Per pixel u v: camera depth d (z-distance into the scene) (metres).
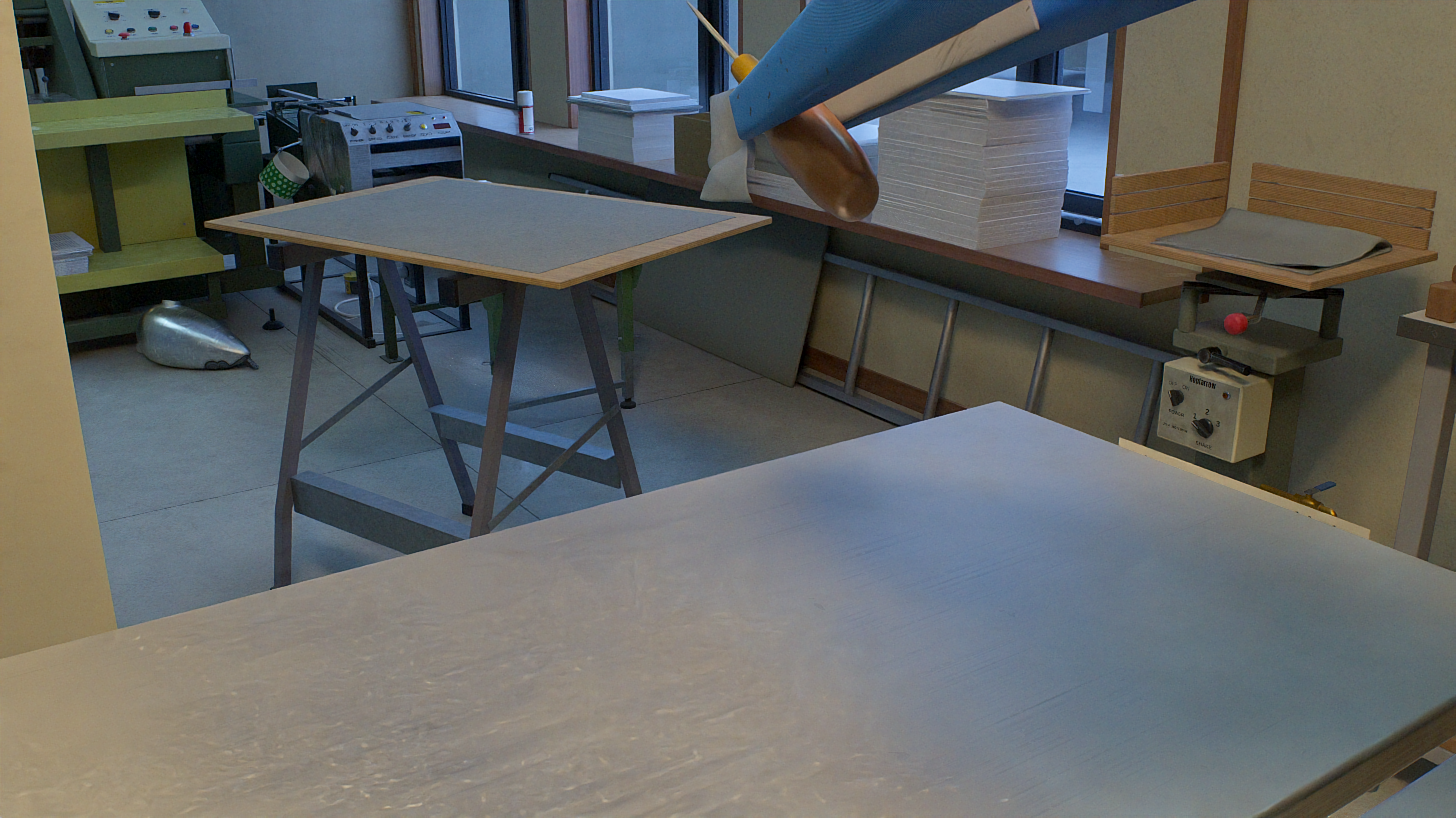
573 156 4.831
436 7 6.513
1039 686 0.294
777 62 0.320
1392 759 0.275
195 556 3.005
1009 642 0.313
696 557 0.358
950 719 0.282
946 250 3.285
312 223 2.465
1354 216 2.648
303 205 2.645
